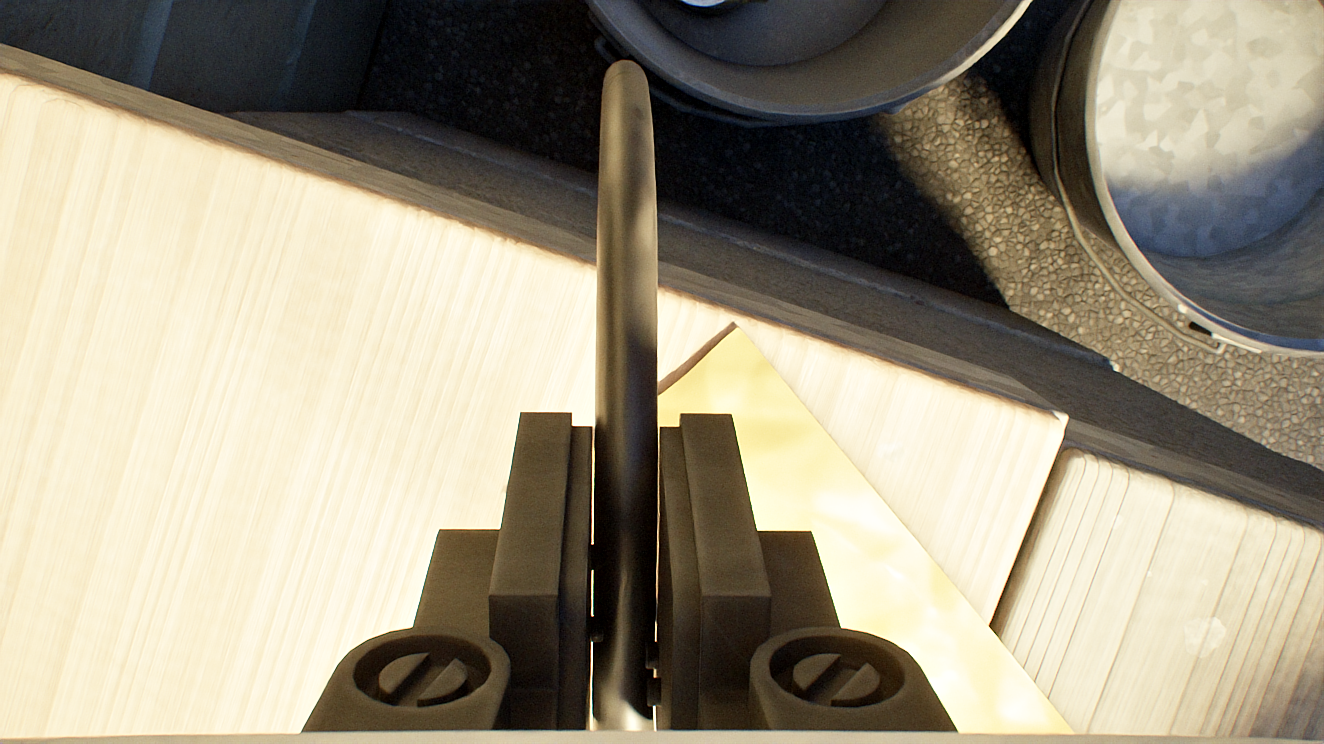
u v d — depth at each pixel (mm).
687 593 107
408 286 221
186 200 218
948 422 227
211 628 229
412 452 225
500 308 222
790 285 594
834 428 226
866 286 765
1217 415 1006
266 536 227
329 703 94
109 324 220
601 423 136
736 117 791
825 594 120
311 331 221
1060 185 831
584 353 223
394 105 954
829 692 99
